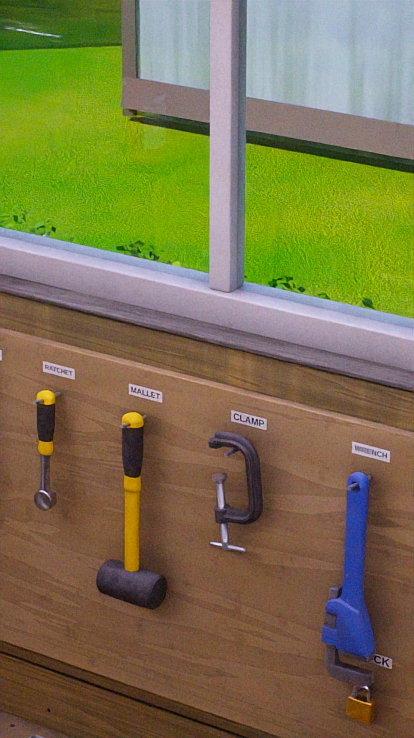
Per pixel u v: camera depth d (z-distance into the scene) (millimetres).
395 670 2796
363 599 2727
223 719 3037
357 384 2679
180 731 3095
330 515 2759
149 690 3072
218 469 2837
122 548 2993
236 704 2984
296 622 2862
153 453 2892
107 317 2869
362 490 2658
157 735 3126
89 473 2974
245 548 2863
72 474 2993
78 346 2921
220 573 2906
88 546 3030
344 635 2744
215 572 2911
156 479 2907
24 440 3022
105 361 2877
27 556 3109
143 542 2966
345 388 2692
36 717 3263
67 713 3219
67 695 3203
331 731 2902
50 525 3057
